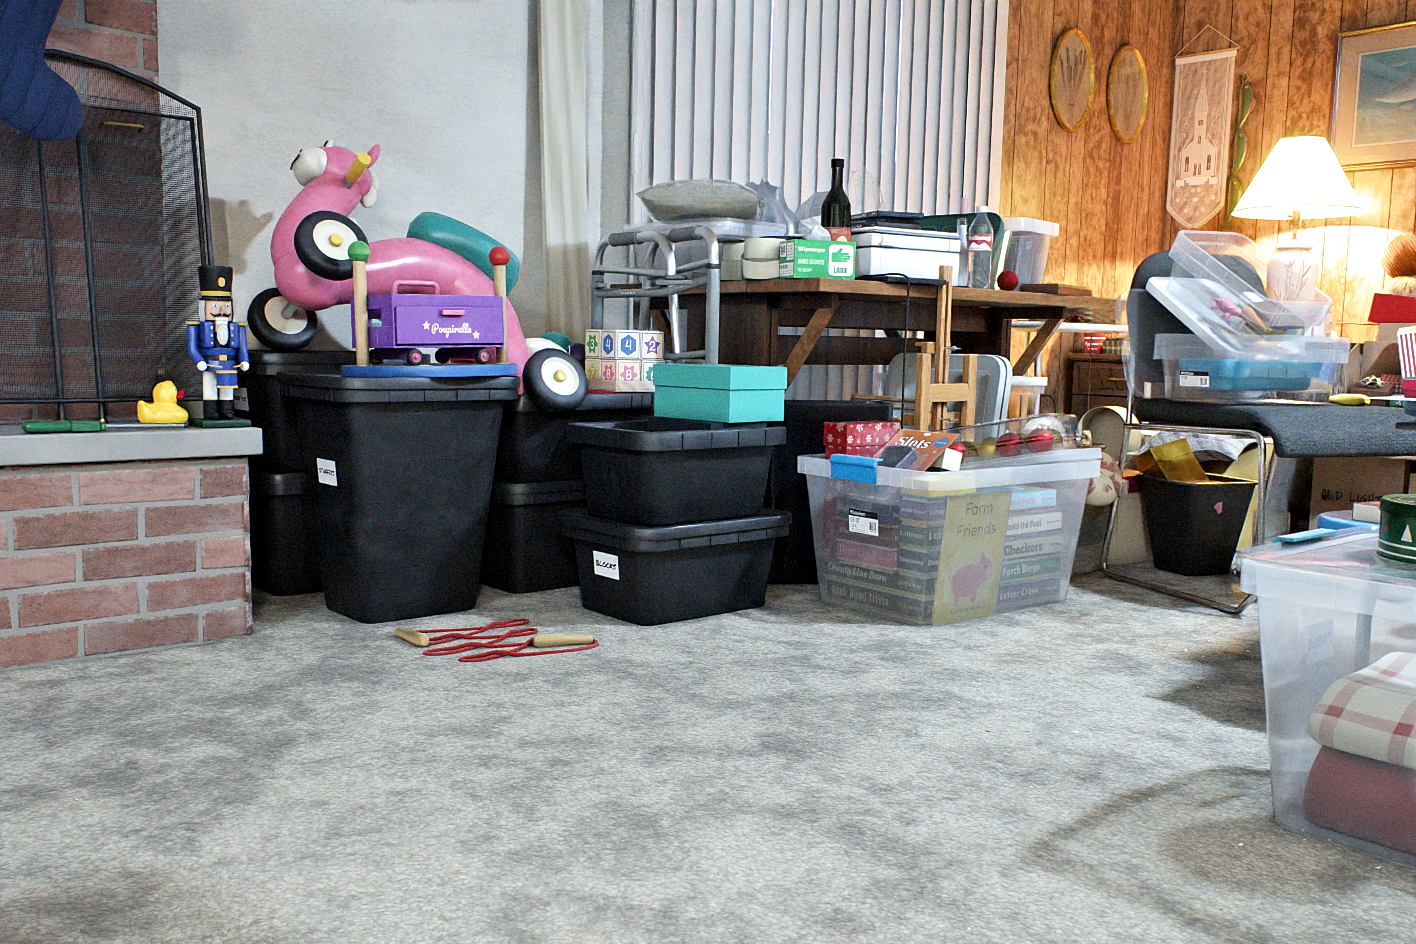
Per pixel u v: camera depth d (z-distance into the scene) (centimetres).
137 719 184.5
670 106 362.4
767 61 385.3
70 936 118.3
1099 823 152.4
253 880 131.4
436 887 130.6
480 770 166.0
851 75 410.0
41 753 169.0
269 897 127.5
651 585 249.5
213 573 231.0
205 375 230.7
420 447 246.7
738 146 380.7
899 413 356.0
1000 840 146.5
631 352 294.8
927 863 139.4
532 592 281.8
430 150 324.5
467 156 331.7
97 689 199.1
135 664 214.5
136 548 221.3
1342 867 141.0
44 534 211.2
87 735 176.9
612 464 254.8
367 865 135.5
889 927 124.0
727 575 262.6
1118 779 168.0
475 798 155.9
